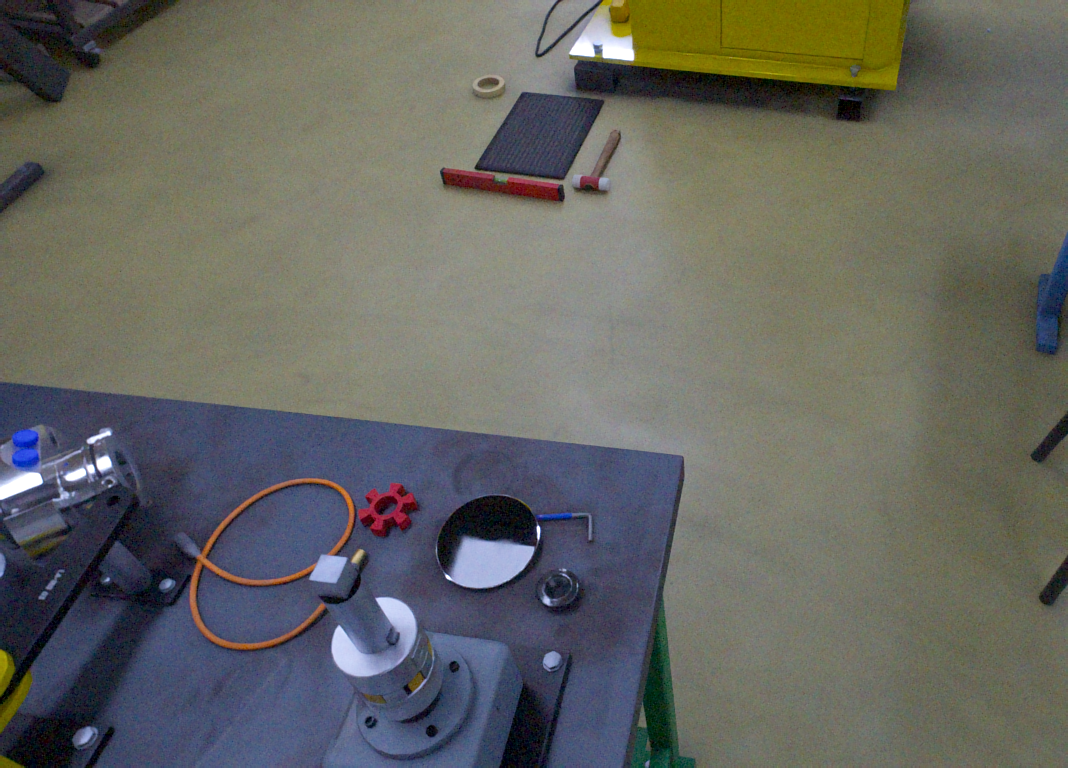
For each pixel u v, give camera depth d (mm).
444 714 638
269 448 933
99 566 779
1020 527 1842
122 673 776
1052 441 1872
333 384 2193
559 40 3304
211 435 948
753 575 1792
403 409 2129
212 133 2971
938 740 1566
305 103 3078
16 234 2641
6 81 3223
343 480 901
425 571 827
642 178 2713
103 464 802
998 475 1930
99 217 2684
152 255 2556
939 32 3224
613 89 3040
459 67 3205
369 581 823
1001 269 2369
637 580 811
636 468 895
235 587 825
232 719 744
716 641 1702
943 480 1927
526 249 2509
